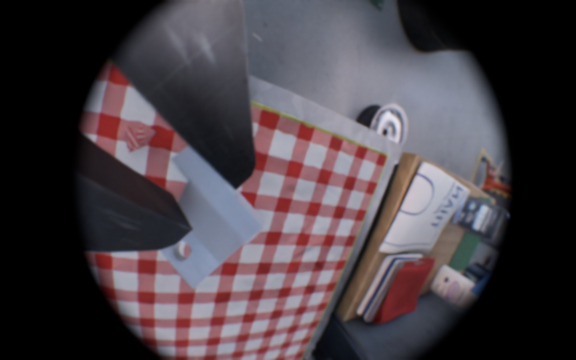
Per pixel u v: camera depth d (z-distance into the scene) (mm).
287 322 324
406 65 1415
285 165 233
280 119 214
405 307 419
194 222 90
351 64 1217
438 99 1702
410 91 1510
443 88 1694
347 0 1072
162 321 224
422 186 341
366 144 278
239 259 245
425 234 433
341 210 295
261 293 278
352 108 1319
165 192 86
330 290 345
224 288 248
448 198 397
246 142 74
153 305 213
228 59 50
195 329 249
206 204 81
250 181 220
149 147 169
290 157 233
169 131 172
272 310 299
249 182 220
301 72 1101
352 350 1478
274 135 216
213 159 68
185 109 50
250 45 948
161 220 67
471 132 2185
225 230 82
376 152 290
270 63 1016
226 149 69
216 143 65
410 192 347
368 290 407
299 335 353
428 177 338
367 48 1230
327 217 287
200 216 86
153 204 66
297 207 259
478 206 440
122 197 51
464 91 1882
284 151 227
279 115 212
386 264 390
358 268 406
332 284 342
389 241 364
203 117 56
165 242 75
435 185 349
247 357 313
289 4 955
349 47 1175
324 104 1223
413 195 346
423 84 1556
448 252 566
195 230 93
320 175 259
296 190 250
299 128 226
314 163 249
